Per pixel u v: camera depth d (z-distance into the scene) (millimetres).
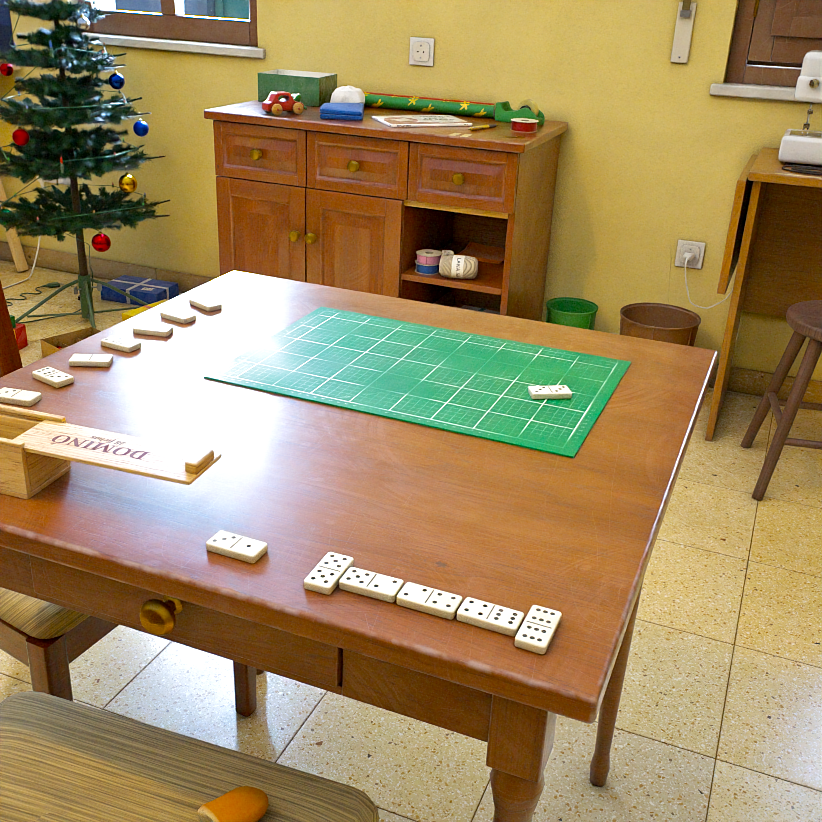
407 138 2696
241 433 1022
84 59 3031
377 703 816
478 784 1566
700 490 2497
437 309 1421
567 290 3204
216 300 1418
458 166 2693
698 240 2985
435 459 985
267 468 953
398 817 1500
